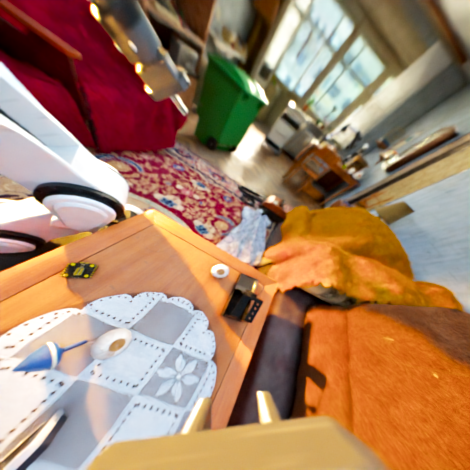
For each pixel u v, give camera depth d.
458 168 2.497
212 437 0.057
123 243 0.391
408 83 2.586
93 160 0.323
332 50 3.346
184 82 0.378
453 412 0.295
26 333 0.244
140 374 0.284
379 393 0.368
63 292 0.291
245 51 2.323
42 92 0.671
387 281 0.636
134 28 0.282
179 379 0.309
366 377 0.404
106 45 0.880
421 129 2.435
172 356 0.324
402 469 0.281
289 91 4.030
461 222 1.083
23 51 0.660
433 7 1.885
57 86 0.699
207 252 0.510
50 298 0.279
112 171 0.365
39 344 0.247
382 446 0.311
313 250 0.760
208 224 1.218
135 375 0.280
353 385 0.408
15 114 0.239
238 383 0.360
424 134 2.265
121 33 0.284
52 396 0.228
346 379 0.437
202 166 1.613
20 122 0.249
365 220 1.063
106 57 0.907
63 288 0.294
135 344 0.302
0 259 0.471
